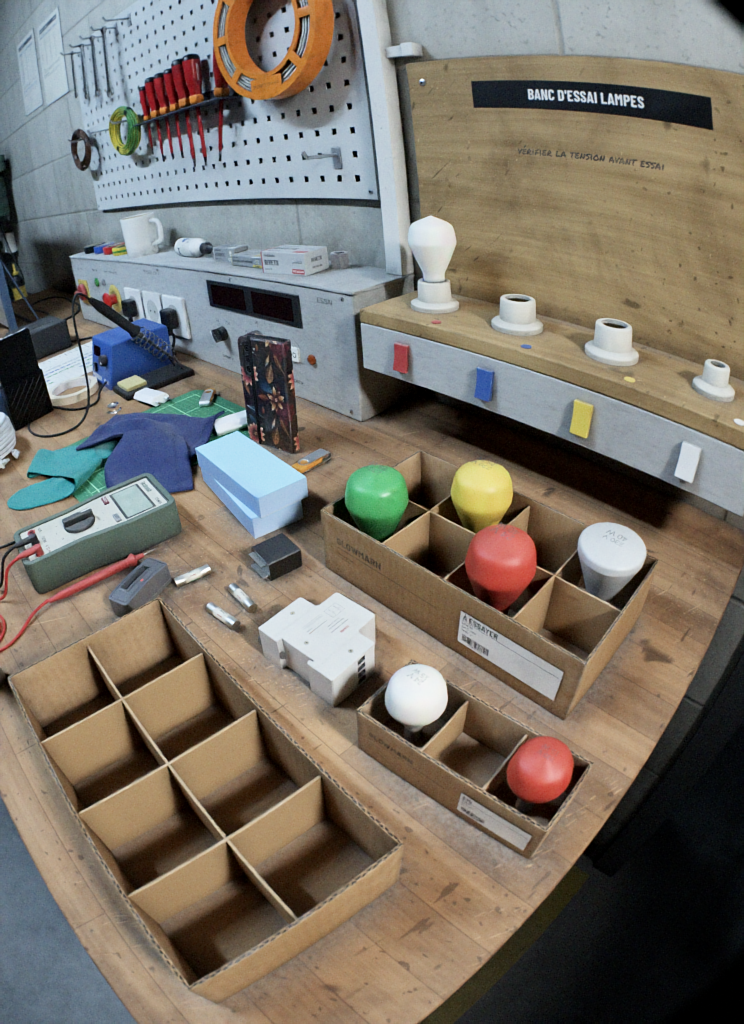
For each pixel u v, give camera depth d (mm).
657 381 469
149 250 1214
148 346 1082
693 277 462
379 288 762
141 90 1017
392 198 724
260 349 738
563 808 293
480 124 573
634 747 360
